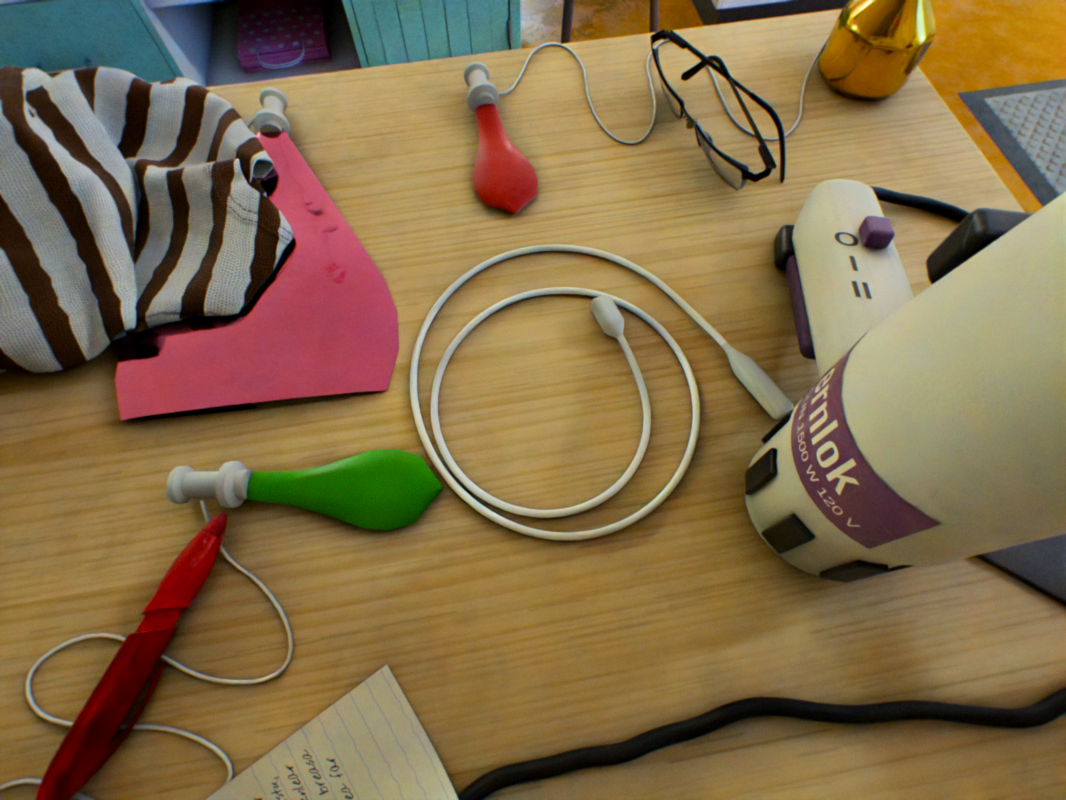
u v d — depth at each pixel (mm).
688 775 222
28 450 284
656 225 342
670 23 1846
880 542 186
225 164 323
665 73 402
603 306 303
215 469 279
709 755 225
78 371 303
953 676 236
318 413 291
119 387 293
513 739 228
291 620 248
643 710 232
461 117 385
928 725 228
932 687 234
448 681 237
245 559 260
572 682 236
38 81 351
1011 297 122
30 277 291
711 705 232
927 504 157
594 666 239
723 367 299
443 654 242
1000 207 344
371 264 329
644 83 397
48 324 289
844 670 237
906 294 233
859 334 223
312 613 249
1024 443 127
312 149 373
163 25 1408
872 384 162
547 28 1843
